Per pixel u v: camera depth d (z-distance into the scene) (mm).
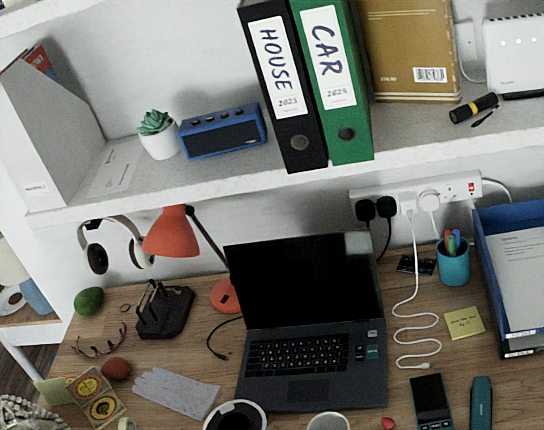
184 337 1438
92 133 1305
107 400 1321
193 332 1444
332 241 1238
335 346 1270
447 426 1042
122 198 1137
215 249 1407
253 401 1211
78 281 1703
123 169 1227
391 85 1121
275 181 1080
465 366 1152
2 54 1241
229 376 1303
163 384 1328
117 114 1326
